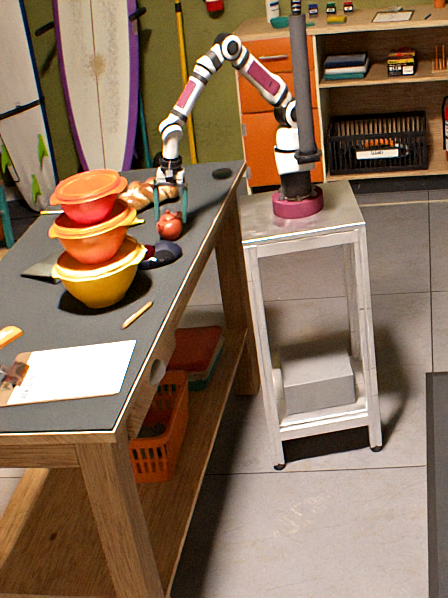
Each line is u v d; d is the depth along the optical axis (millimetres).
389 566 2588
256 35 4696
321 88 4968
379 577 2551
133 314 2167
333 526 2747
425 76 4881
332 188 2991
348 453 3067
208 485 2936
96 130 4905
